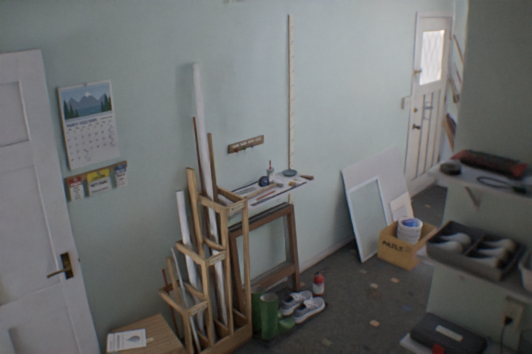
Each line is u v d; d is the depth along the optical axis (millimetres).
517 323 1431
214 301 2943
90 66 1995
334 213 3700
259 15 2625
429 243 1426
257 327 2850
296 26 2865
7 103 1669
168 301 2511
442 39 4461
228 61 2548
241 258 3026
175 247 2600
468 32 1383
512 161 1300
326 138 3371
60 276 1981
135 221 2365
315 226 3551
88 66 1989
